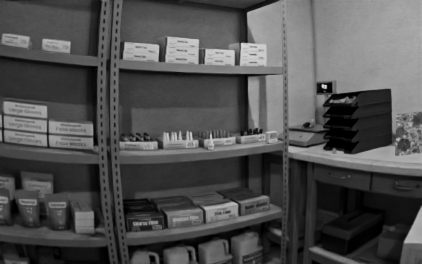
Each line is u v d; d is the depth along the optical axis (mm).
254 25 2380
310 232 1566
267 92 2310
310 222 1583
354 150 1540
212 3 2180
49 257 1121
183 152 1457
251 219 1513
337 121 1835
